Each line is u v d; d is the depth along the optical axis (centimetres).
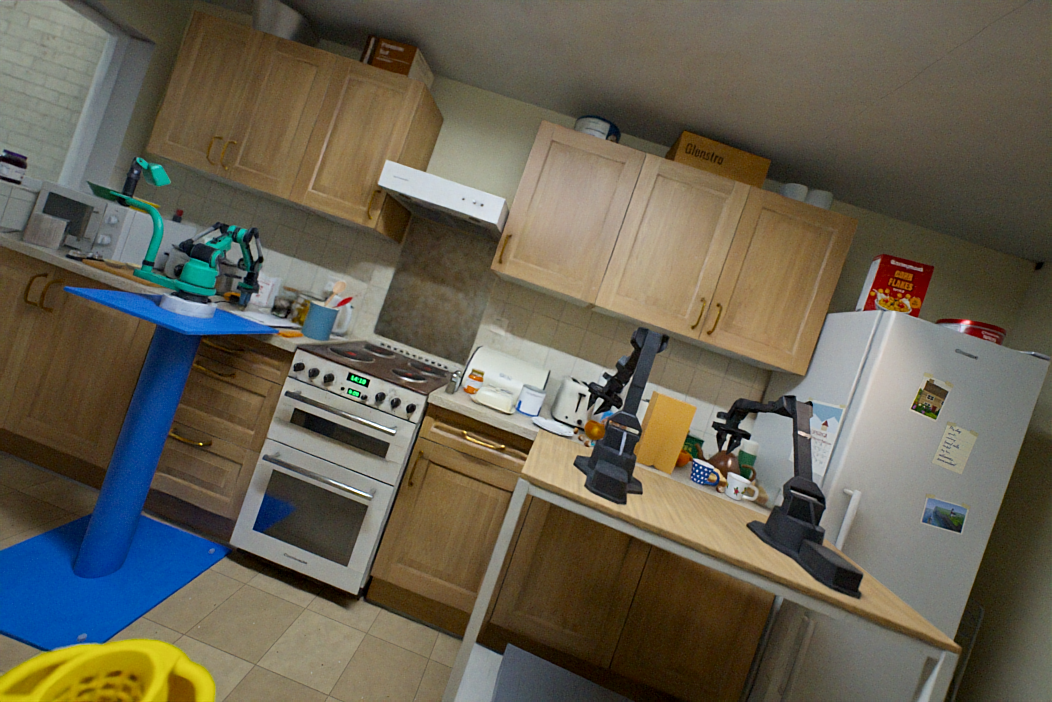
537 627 150.1
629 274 176.1
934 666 83.9
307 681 123.2
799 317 171.8
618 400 155.8
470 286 211.8
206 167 187.8
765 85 145.5
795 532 103.8
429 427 153.8
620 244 176.2
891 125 143.7
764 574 87.9
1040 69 107.8
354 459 151.6
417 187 169.5
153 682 69.3
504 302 211.0
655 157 176.0
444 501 153.0
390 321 214.0
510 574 151.0
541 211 178.5
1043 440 171.0
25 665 68.8
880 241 200.8
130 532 135.8
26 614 113.8
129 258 187.6
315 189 185.3
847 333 157.7
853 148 161.8
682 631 147.2
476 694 121.7
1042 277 191.9
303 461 152.8
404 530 153.7
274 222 219.0
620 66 161.4
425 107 190.5
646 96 174.0
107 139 213.7
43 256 160.6
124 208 180.8
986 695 161.4
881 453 138.7
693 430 204.3
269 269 218.7
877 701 137.4
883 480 138.5
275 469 153.3
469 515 152.4
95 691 70.1
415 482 153.7
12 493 153.2
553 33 156.2
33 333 163.8
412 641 149.5
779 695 139.2
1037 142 130.1
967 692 167.4
